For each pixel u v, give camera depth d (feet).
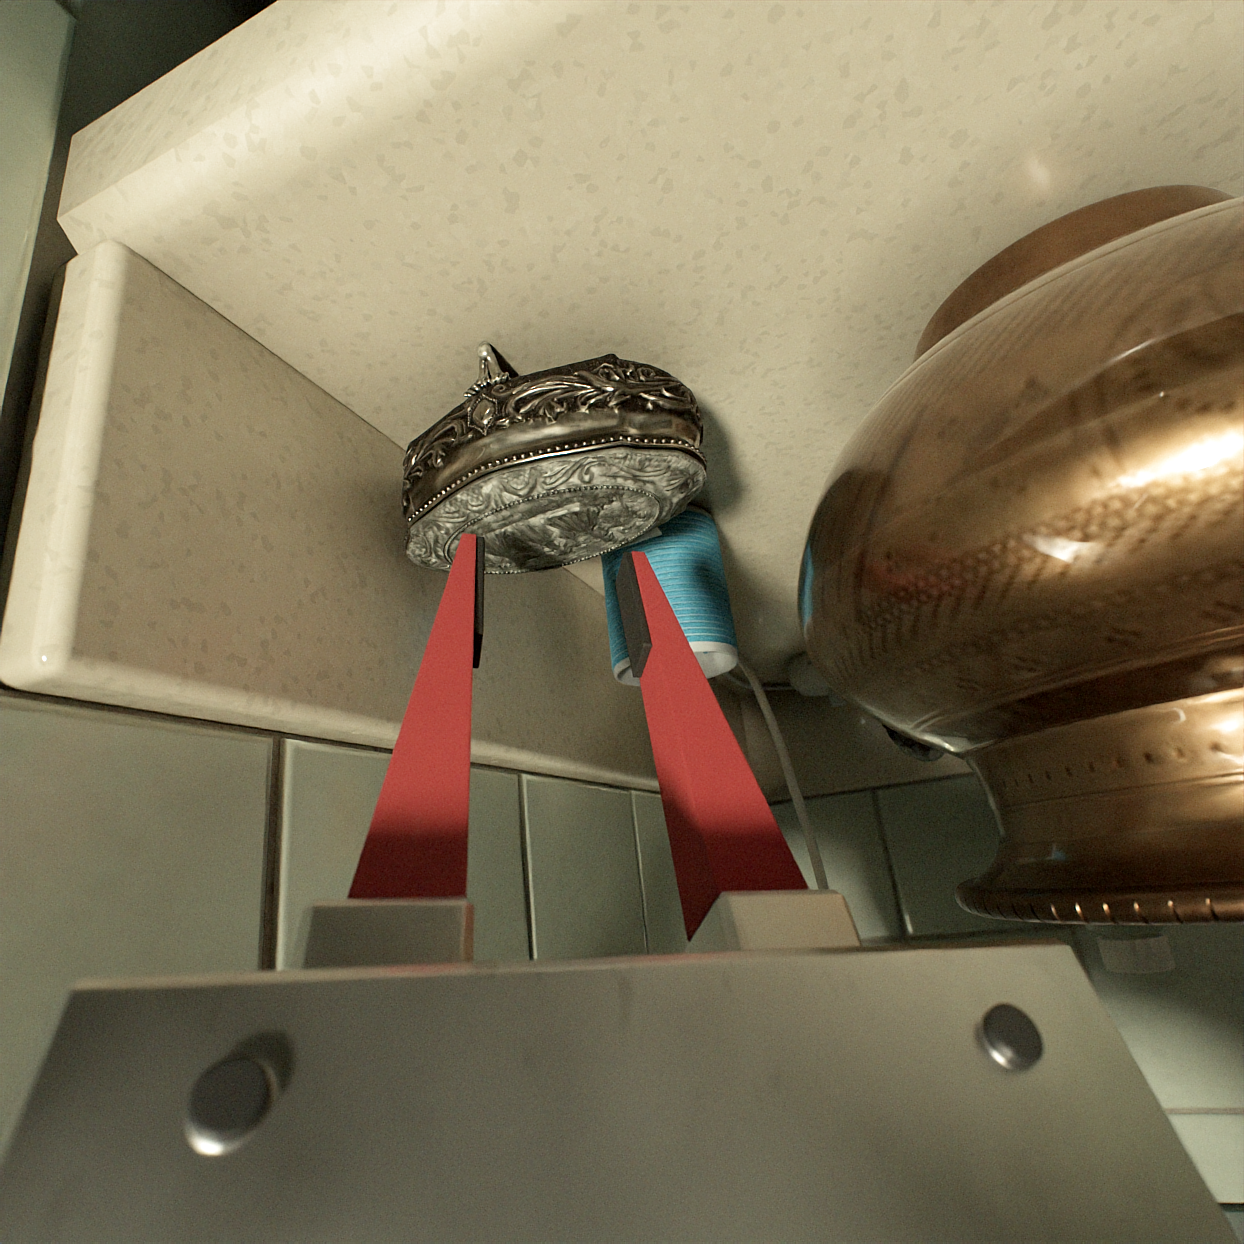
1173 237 0.390
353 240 0.492
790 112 0.441
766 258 0.547
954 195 0.512
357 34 0.391
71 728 0.412
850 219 0.522
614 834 1.094
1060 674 0.416
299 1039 0.207
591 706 1.025
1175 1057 1.513
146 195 0.452
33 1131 0.180
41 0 0.497
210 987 0.211
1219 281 0.350
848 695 0.589
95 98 0.558
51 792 0.395
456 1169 0.193
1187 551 0.346
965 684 0.460
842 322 0.624
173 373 0.485
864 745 1.871
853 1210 0.206
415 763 0.371
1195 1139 1.469
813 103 0.437
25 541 0.408
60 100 0.495
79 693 0.413
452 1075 0.209
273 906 0.517
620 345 0.620
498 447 0.559
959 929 1.719
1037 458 0.373
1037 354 0.393
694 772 0.408
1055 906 0.418
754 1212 0.201
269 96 0.413
